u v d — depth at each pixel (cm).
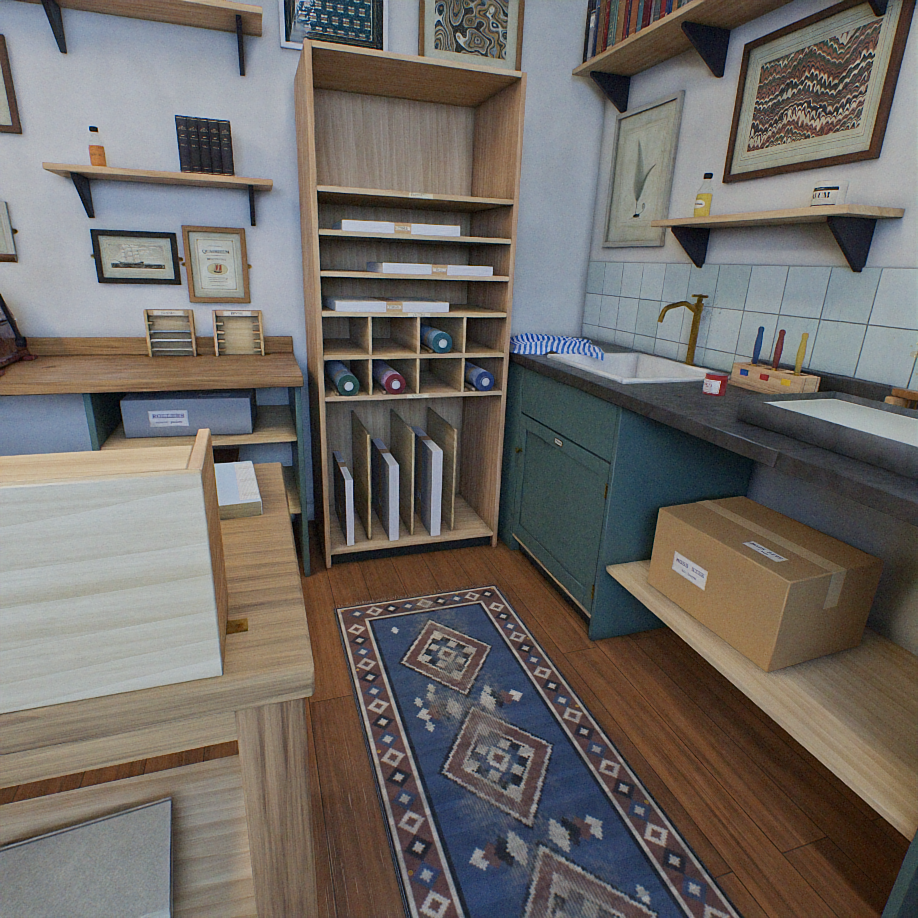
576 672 188.0
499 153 229.9
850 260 160.5
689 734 164.6
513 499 259.2
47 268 224.0
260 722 59.9
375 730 161.3
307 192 207.5
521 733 162.1
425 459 258.6
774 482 196.1
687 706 175.1
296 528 280.4
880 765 118.8
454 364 244.1
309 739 158.1
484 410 265.4
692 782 149.1
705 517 170.8
